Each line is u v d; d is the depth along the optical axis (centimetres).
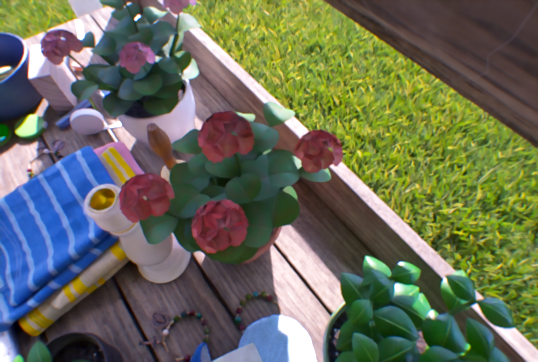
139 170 50.4
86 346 34.3
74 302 41.2
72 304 41.1
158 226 28.4
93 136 55.7
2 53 62.3
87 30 70.4
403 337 24.4
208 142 21.2
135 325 40.7
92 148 54.4
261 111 49.8
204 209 22.7
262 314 41.2
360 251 45.3
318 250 45.4
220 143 21.1
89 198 27.9
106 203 29.9
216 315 41.2
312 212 48.3
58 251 42.0
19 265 42.7
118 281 43.4
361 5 5.9
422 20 5.1
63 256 40.8
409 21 5.3
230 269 44.1
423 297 29.7
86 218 44.9
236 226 21.8
